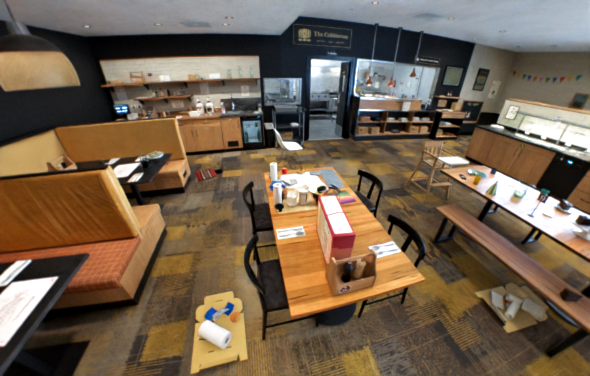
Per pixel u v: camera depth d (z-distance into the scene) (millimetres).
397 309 1768
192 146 4635
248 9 2472
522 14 2905
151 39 3816
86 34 3302
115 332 1471
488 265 2179
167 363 1334
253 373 1329
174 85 4358
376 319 1692
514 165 3982
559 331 1523
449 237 2541
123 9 2176
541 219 1748
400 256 1377
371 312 1747
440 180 4009
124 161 2636
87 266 1512
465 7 2977
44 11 1956
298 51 4684
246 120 4677
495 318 1657
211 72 4436
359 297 1116
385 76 9595
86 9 2049
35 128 2486
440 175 4212
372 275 1147
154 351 1390
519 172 3903
